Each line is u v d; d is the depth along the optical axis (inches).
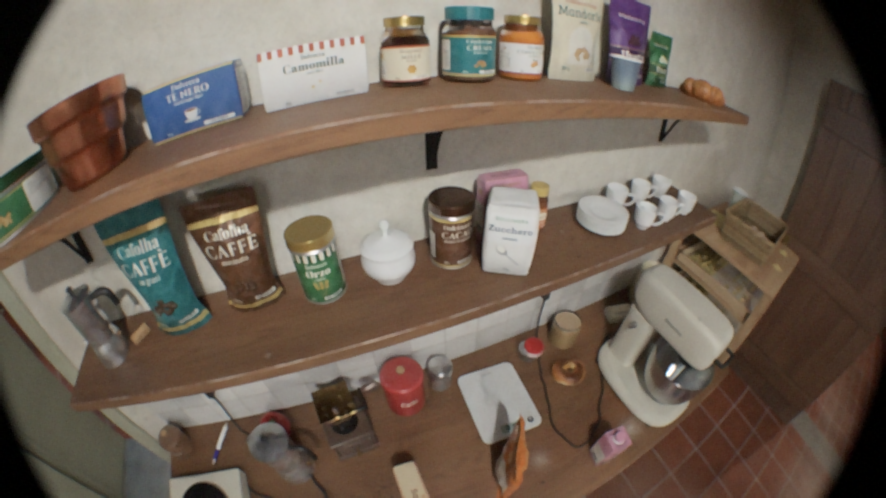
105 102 8.93
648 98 17.84
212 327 19.50
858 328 29.24
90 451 36.67
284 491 25.34
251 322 20.04
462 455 29.35
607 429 30.06
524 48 17.07
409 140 22.01
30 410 23.81
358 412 29.35
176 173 9.83
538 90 16.05
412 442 30.57
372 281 23.21
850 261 31.19
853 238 29.88
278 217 21.46
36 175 8.08
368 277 23.54
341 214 23.29
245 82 14.58
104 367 15.39
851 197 28.87
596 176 30.95
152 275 15.64
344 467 28.12
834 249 35.11
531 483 26.48
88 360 15.47
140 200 9.59
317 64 13.84
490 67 16.92
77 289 13.23
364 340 19.14
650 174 34.43
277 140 10.94
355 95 15.39
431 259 24.80
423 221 26.39
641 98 17.40
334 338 19.23
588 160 29.28
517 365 37.72
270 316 20.52
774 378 52.73
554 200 30.59
